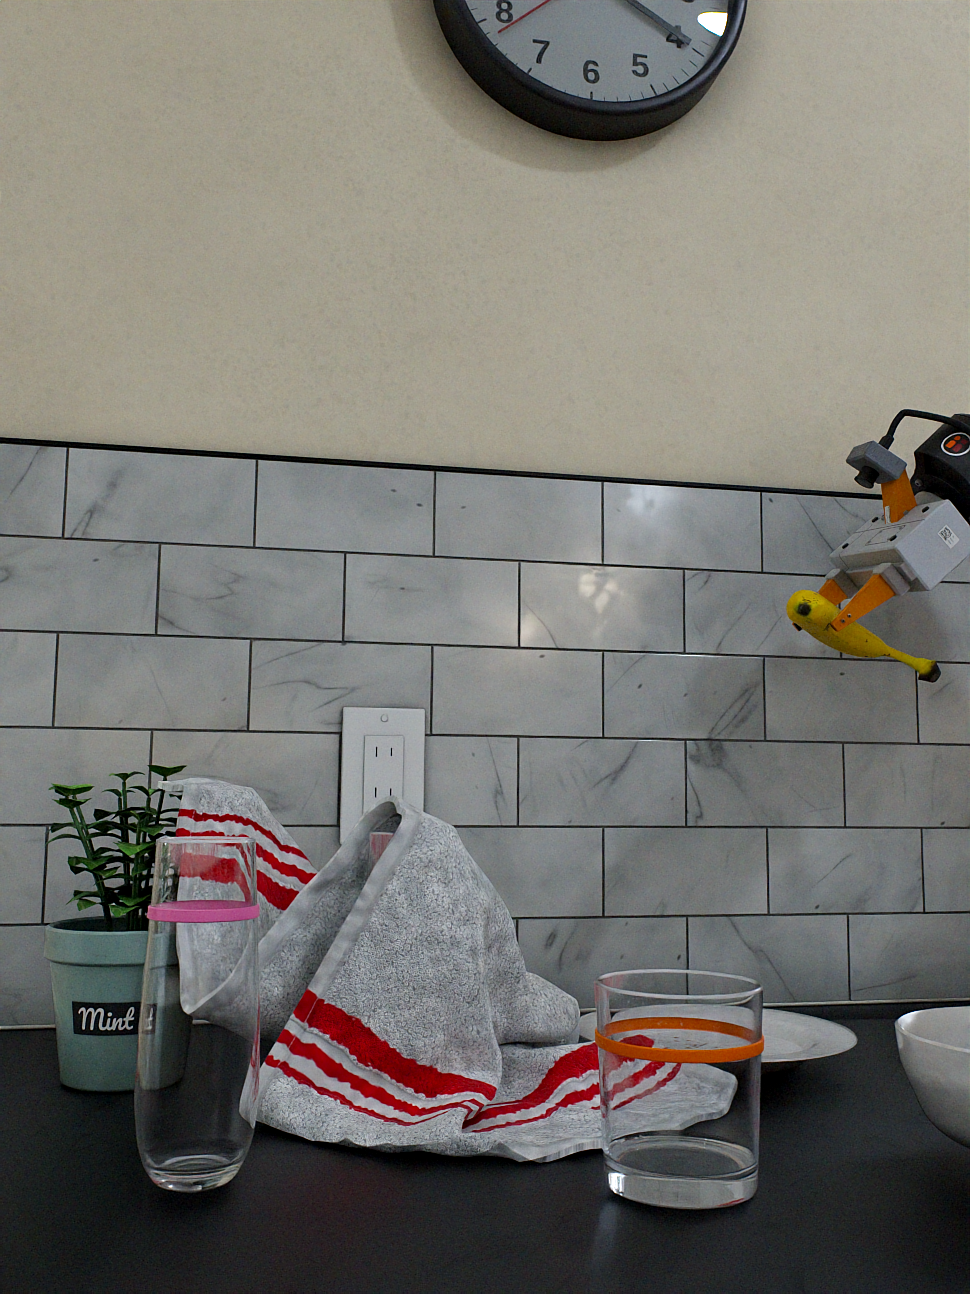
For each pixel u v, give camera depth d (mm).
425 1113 645
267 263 1035
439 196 1075
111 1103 704
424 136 1079
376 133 1069
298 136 1054
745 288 1128
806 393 1128
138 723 961
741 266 1130
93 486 976
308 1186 560
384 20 1084
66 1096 719
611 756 1040
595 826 1031
